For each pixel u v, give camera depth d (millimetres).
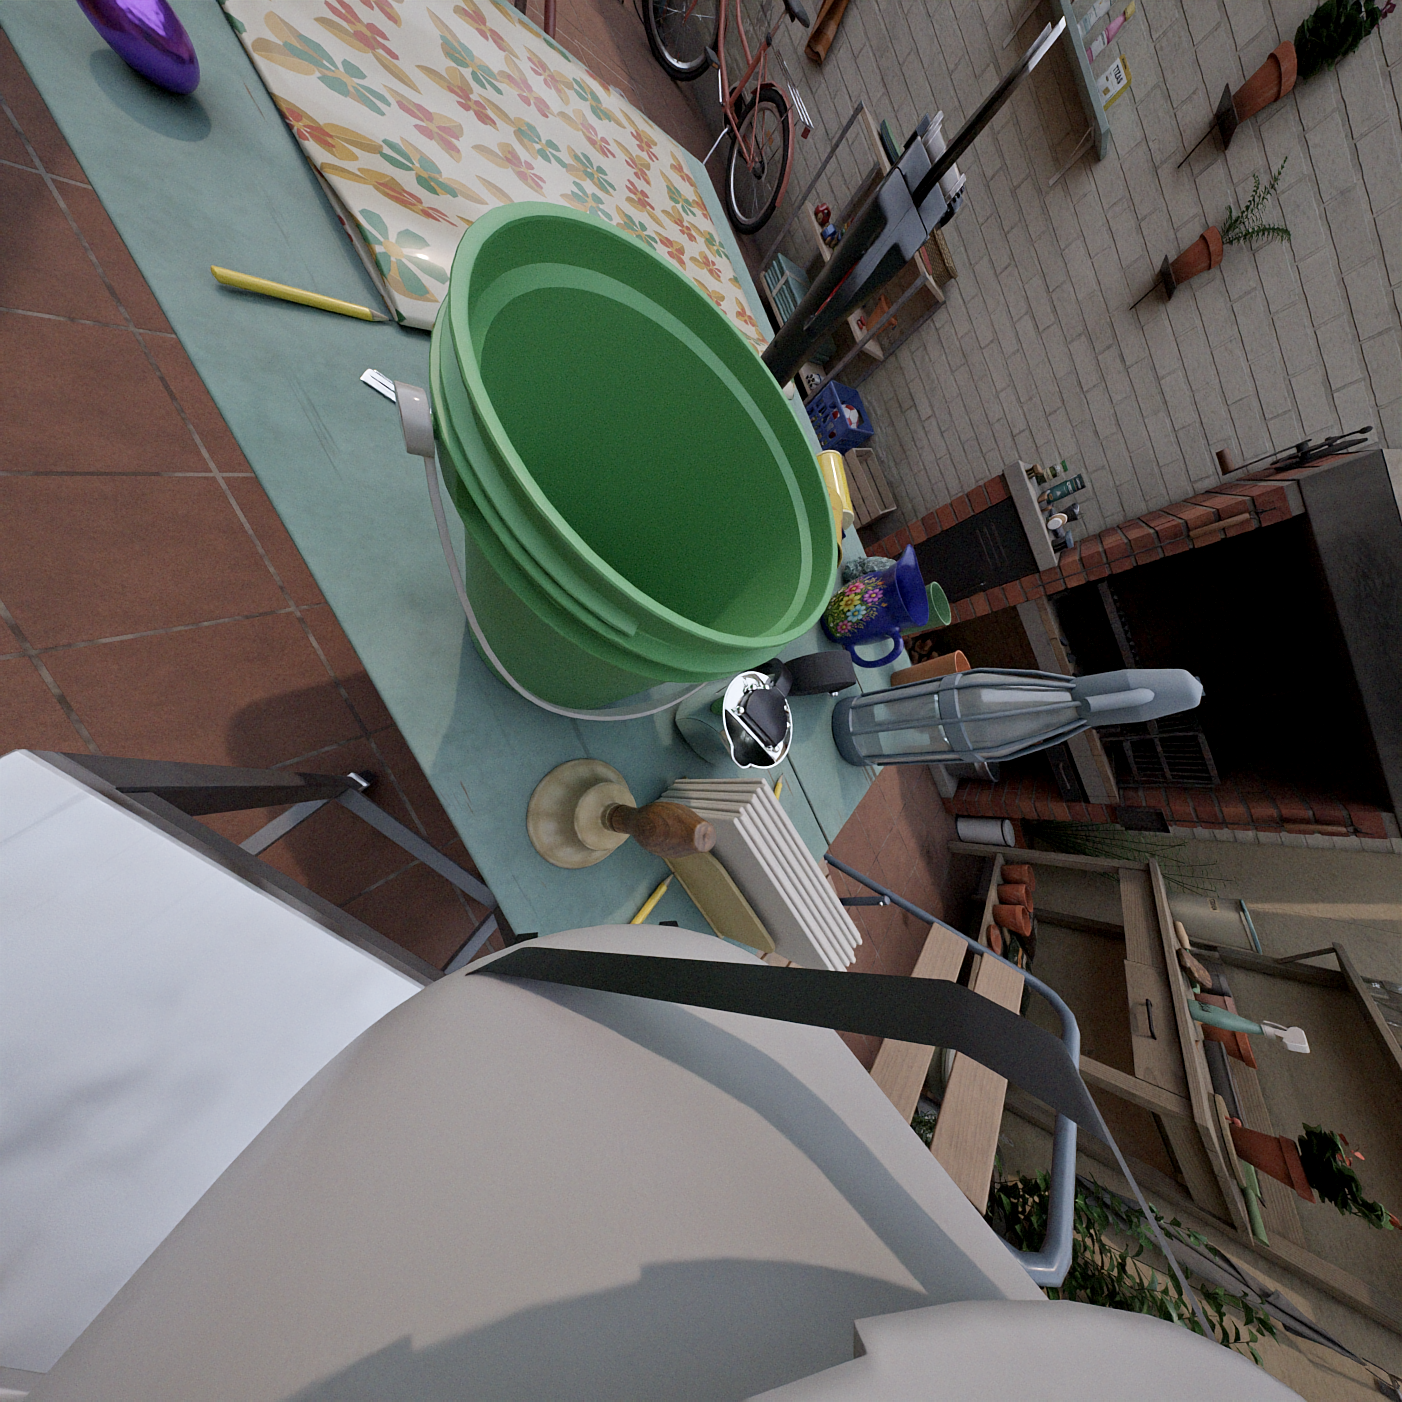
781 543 203
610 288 141
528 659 183
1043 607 1663
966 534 1755
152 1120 146
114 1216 137
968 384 2040
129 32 190
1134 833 2199
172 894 159
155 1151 145
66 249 642
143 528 628
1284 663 1636
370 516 229
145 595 615
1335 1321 914
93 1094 140
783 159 1993
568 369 162
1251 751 1698
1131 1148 1271
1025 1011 1680
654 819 159
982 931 1719
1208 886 1879
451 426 97
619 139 473
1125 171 1489
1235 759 1694
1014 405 1950
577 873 259
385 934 702
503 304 113
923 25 1686
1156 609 1831
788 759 428
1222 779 1634
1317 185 1262
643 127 513
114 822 155
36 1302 126
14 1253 126
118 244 682
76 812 150
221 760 626
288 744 678
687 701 324
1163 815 1621
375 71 290
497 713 249
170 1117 148
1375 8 1063
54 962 141
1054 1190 423
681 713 321
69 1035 139
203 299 204
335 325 240
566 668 173
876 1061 532
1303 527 1191
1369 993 1226
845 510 522
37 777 146
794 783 421
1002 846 2254
